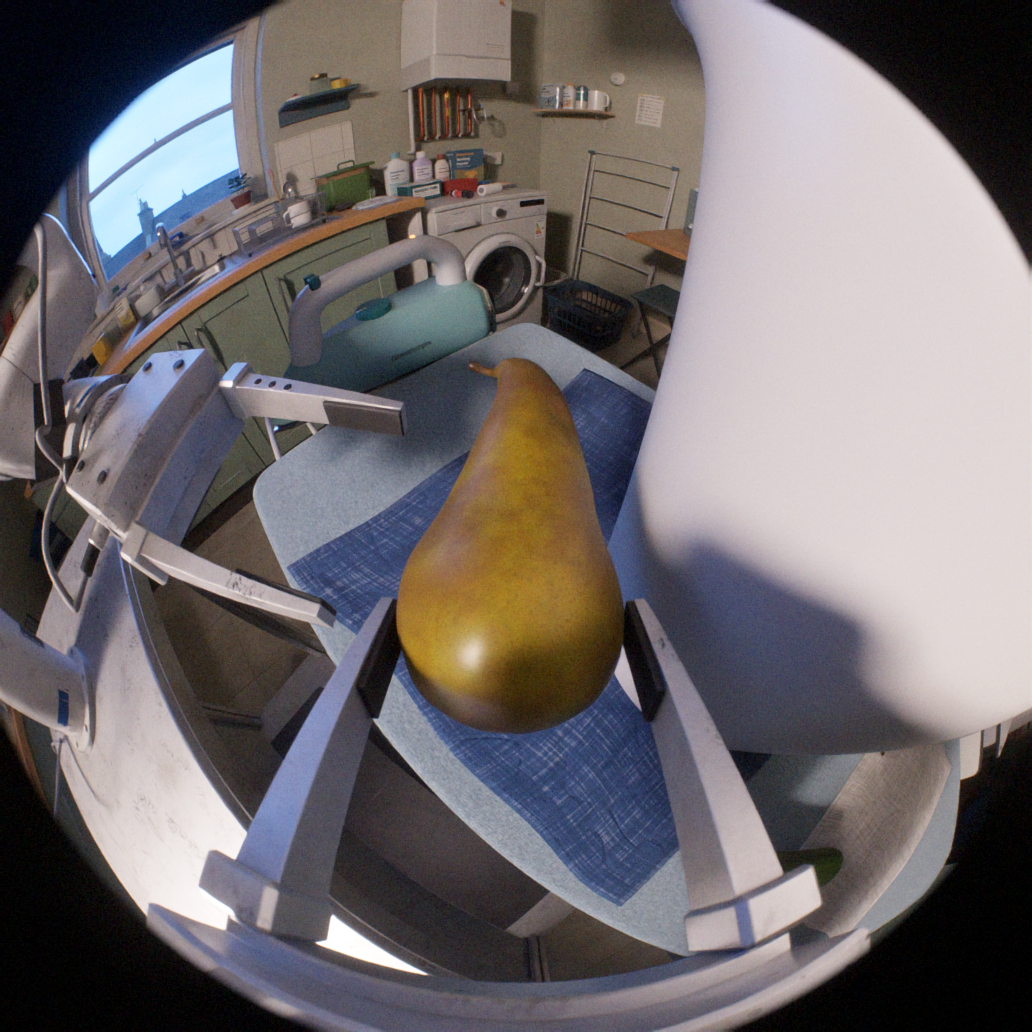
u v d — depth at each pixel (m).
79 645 0.138
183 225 0.680
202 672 0.899
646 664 0.075
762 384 0.053
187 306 0.600
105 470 0.068
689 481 0.088
